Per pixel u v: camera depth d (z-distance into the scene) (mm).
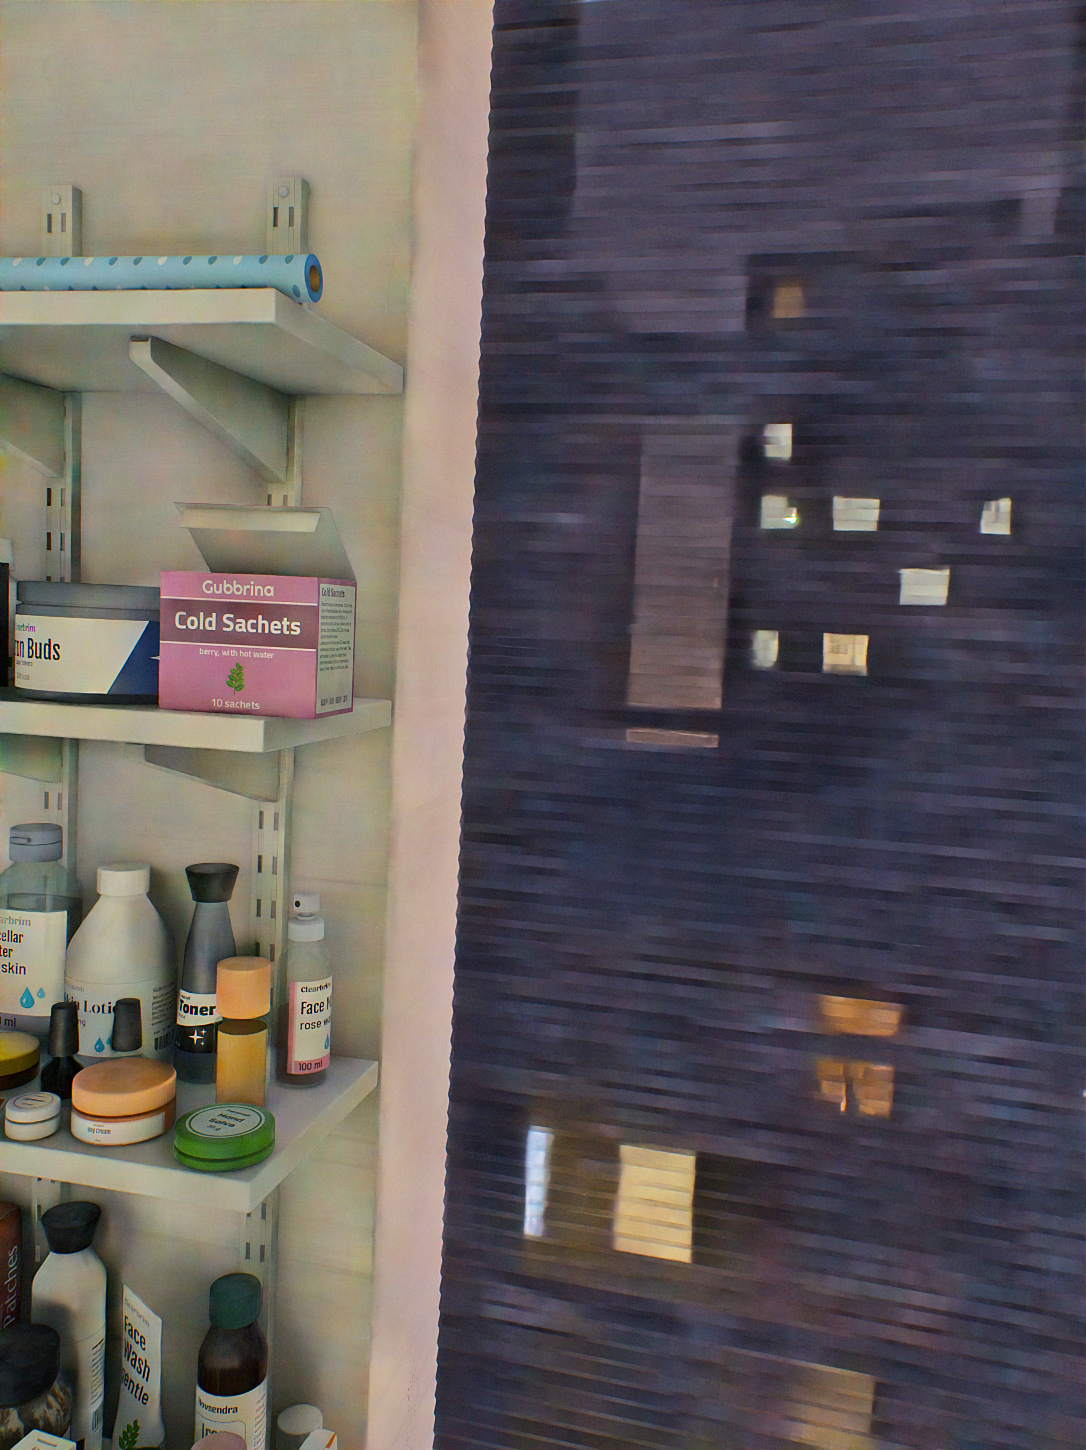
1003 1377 803
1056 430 752
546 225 820
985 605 770
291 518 660
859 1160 816
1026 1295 797
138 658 684
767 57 775
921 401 768
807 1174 827
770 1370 841
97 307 642
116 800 894
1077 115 738
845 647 793
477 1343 895
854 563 789
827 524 789
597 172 808
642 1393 867
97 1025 785
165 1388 921
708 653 815
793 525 794
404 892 880
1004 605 767
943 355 764
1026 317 751
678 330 805
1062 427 750
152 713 653
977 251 755
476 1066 880
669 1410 861
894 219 767
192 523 667
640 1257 859
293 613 650
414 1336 978
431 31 819
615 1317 867
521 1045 869
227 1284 799
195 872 781
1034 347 753
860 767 798
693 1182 845
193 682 665
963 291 757
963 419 764
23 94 868
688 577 816
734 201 790
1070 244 741
